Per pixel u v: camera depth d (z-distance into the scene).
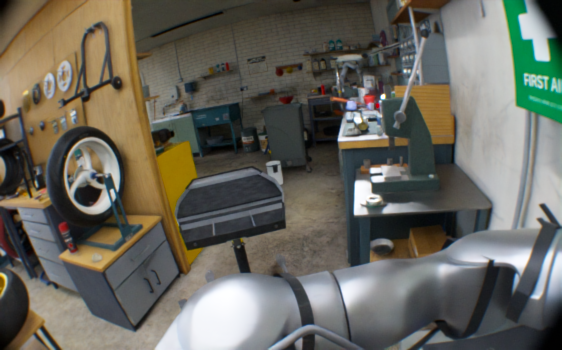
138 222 1.837
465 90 1.050
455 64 1.108
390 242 1.427
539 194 0.519
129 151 1.792
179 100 6.046
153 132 2.141
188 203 1.466
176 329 0.162
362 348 0.146
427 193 1.050
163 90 6.062
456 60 1.082
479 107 0.923
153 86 6.086
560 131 0.393
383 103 1.046
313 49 4.805
